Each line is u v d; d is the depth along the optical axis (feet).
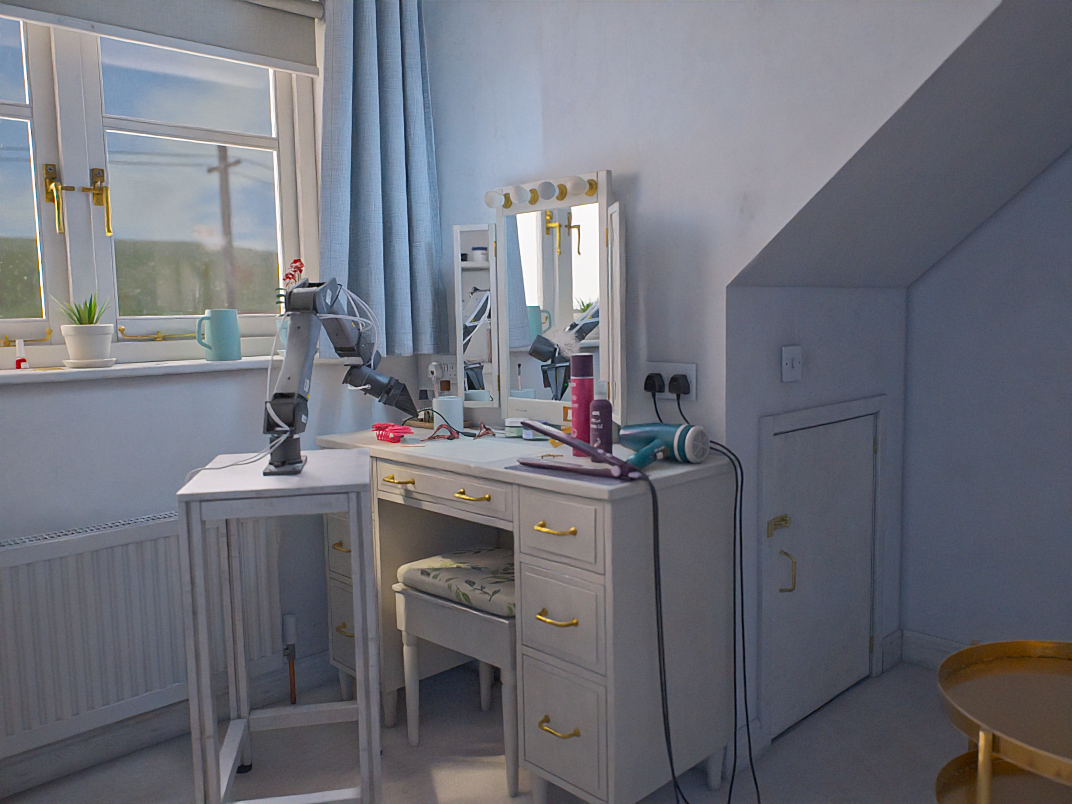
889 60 5.255
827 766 6.713
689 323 6.484
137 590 6.835
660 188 6.572
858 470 7.887
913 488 8.501
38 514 6.611
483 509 6.181
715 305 6.305
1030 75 5.745
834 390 7.465
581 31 7.008
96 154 7.252
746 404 6.512
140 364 7.204
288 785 6.599
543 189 6.858
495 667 8.426
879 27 5.282
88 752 6.919
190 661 5.316
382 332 7.917
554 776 5.875
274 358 7.767
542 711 5.892
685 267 6.468
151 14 7.179
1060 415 7.519
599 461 6.095
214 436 7.537
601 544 5.375
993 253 7.797
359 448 6.813
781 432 6.891
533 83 7.449
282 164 8.416
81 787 6.630
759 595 6.772
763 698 6.856
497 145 7.844
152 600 6.921
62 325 7.149
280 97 8.361
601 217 6.755
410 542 7.432
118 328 7.404
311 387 8.163
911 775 6.560
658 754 5.777
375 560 7.276
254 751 7.126
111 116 7.322
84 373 6.642
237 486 5.381
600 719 5.511
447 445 7.063
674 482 5.679
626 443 6.339
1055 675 5.497
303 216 8.503
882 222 6.652
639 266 6.782
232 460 6.364
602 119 6.927
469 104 8.074
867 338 7.842
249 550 7.472
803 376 7.081
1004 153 6.676
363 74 7.671
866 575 8.131
